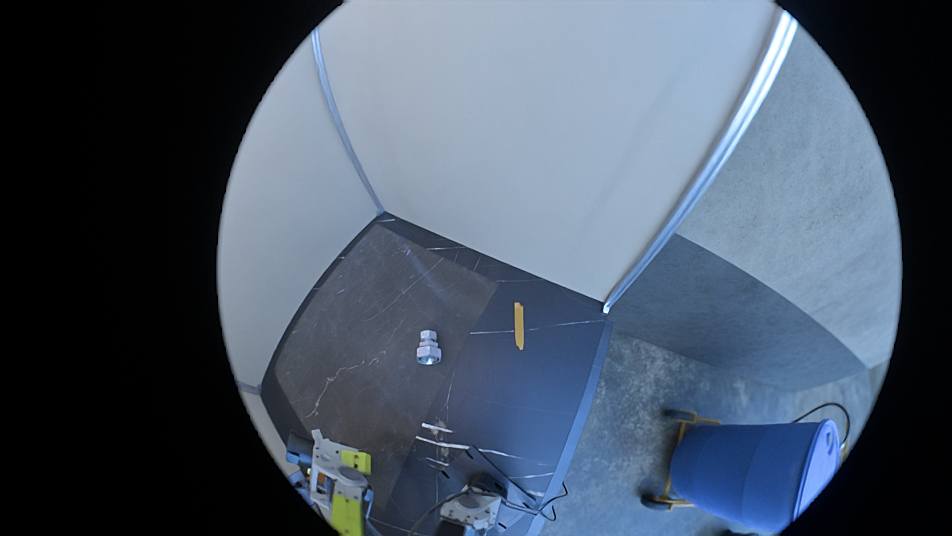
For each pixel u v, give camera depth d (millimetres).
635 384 1121
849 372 498
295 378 262
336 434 241
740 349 918
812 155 210
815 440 197
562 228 430
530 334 523
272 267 260
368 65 194
